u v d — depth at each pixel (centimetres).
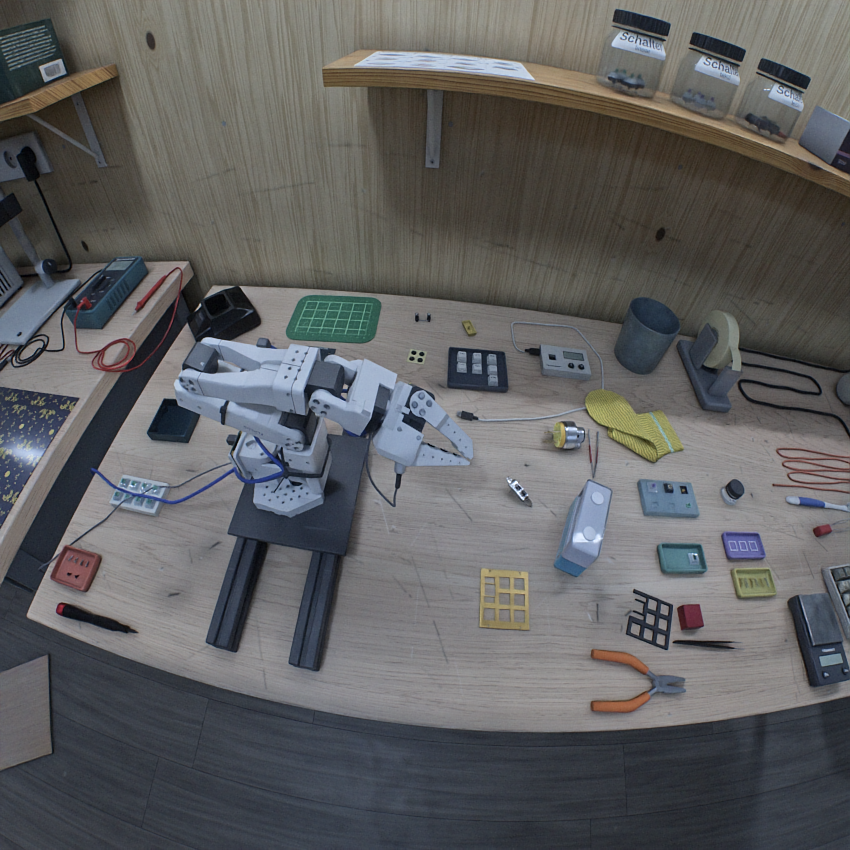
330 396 33.3
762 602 45.6
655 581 47.7
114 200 66.3
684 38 42.1
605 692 39.7
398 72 36.9
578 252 70.6
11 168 57.8
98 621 38.4
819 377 76.4
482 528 51.6
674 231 64.4
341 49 48.6
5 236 71.0
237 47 47.8
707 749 93.2
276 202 67.7
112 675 95.8
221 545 47.5
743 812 81.2
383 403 35.8
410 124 56.7
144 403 60.3
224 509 50.5
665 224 63.8
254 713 96.5
